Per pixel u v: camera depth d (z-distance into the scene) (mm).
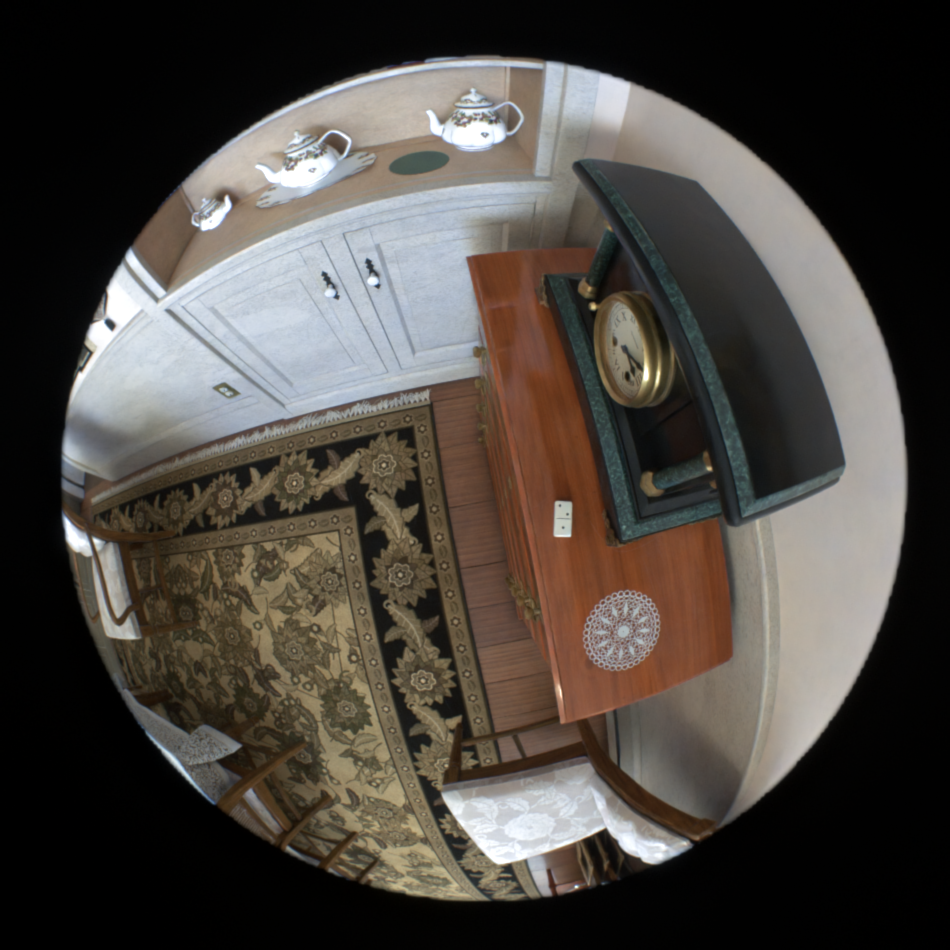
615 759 960
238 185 508
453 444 1332
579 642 441
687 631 439
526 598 685
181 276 503
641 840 334
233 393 1075
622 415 424
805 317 240
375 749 1080
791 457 192
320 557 1238
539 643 663
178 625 1015
